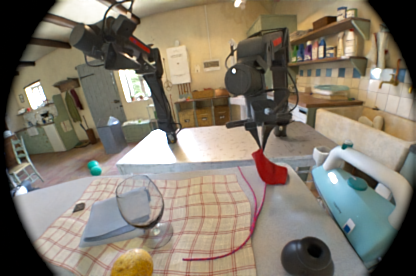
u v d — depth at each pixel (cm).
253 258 20.6
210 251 22.8
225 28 265.3
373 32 81.3
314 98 131.7
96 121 347.6
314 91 135.7
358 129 71.0
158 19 257.4
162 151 66.9
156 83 58.0
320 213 26.0
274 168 38.2
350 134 77.6
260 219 27.6
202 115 309.7
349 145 26.2
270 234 24.3
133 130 322.6
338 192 25.8
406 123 67.9
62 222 28.7
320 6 129.7
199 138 76.6
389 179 16.4
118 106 331.1
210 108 332.1
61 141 319.0
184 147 68.2
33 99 333.8
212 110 304.0
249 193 34.8
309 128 71.9
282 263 17.6
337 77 133.3
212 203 33.1
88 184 44.4
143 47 47.9
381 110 90.1
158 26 263.3
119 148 281.9
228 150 60.4
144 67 34.6
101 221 28.5
